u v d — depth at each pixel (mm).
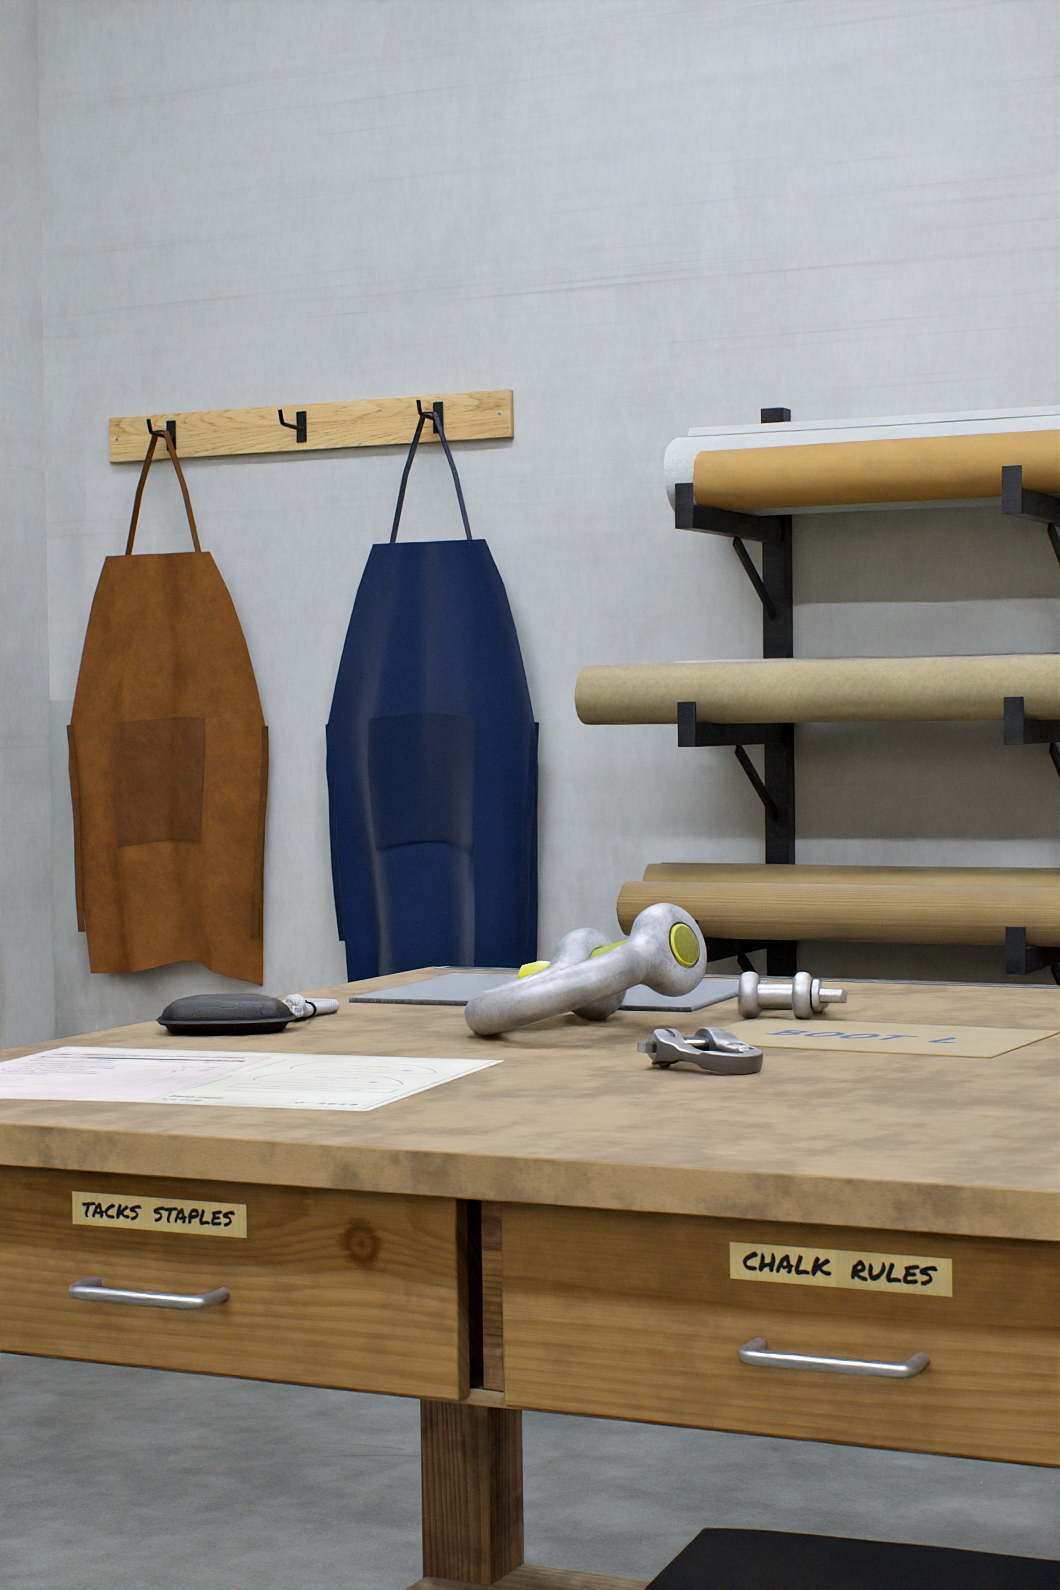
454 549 5038
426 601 5078
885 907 4323
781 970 4815
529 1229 1823
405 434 5132
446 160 5097
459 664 5036
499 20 5040
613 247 4955
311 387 5239
